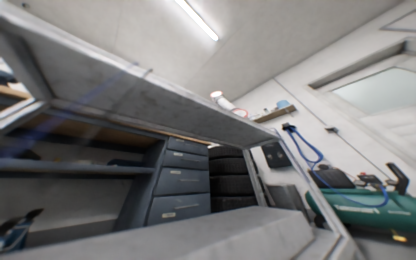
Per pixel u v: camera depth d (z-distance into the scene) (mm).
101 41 1575
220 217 426
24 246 522
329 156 1098
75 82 377
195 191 759
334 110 1239
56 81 372
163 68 1954
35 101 399
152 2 1246
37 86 355
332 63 1500
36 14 1319
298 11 1330
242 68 1977
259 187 809
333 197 783
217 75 2097
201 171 888
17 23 216
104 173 831
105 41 1576
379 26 1320
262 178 1435
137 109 516
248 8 1301
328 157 1100
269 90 2070
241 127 698
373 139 958
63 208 710
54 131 794
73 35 1507
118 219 775
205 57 1796
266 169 1453
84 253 212
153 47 1654
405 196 623
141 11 1309
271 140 872
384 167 858
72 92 417
